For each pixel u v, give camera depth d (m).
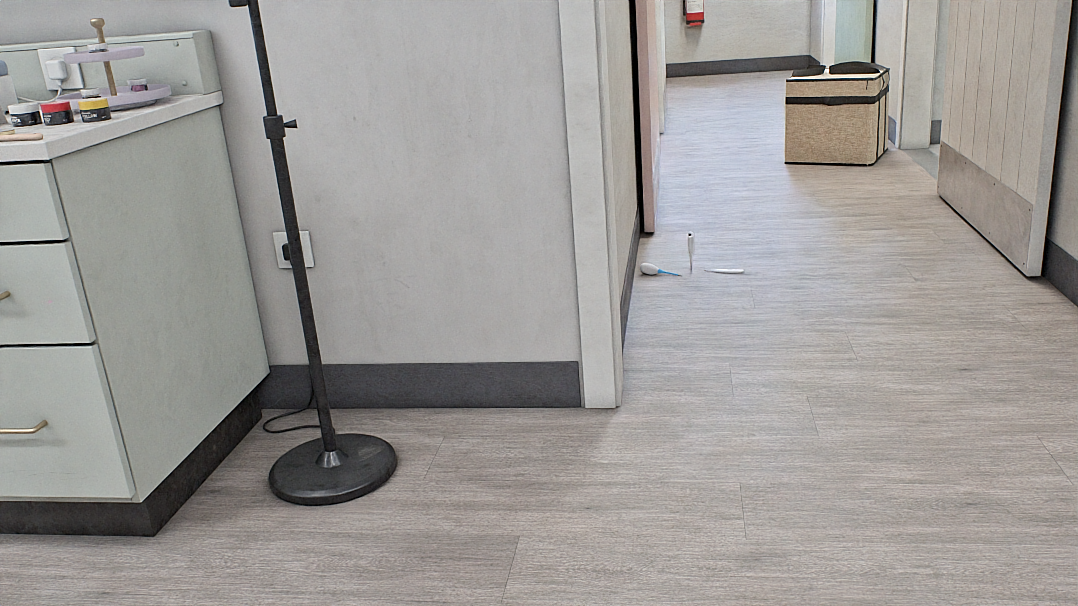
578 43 1.840
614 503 1.742
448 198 2.003
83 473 1.651
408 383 2.169
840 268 2.898
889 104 4.681
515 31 1.860
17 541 1.776
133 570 1.657
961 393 2.050
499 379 2.132
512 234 2.011
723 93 6.678
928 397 2.044
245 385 2.083
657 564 1.556
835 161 4.233
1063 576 1.449
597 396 2.106
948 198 3.446
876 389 2.100
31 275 1.523
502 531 1.683
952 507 1.646
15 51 1.941
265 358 2.184
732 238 3.290
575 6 1.817
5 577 1.667
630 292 2.771
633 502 1.740
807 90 4.192
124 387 1.638
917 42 4.275
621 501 1.746
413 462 1.947
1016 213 2.739
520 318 2.078
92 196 1.561
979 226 3.088
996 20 2.878
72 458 1.643
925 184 3.795
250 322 2.113
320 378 1.849
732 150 4.743
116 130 1.615
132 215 1.673
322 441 2.005
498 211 1.997
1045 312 2.443
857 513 1.651
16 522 1.789
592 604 1.472
